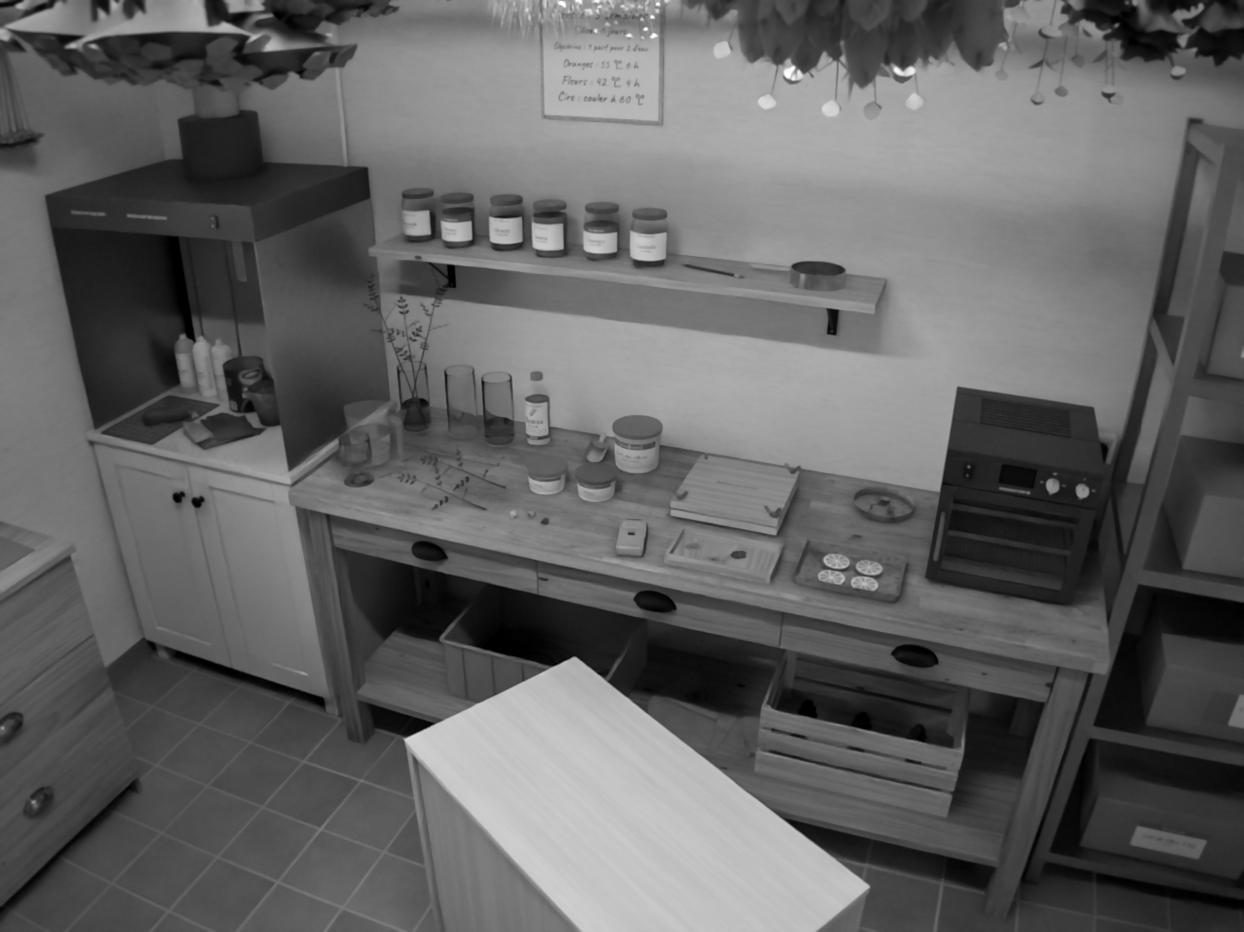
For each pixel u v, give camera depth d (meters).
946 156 2.153
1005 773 2.491
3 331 2.485
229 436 2.722
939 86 2.094
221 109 2.522
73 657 2.336
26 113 2.417
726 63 2.237
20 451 2.603
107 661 3.035
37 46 0.318
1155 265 2.083
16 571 2.166
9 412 2.547
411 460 2.643
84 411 2.806
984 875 2.429
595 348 2.683
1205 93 1.895
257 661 2.966
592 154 2.449
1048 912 2.310
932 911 2.335
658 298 2.555
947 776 2.309
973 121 2.099
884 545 2.271
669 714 2.717
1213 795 2.248
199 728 2.908
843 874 1.541
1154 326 2.054
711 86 2.273
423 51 2.485
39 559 2.214
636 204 2.466
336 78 2.572
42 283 2.581
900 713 2.657
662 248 2.342
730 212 2.390
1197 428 2.196
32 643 2.205
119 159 2.758
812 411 2.537
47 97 2.469
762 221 2.371
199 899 2.339
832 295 2.193
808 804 2.415
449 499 2.455
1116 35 0.379
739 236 2.408
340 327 2.688
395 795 2.694
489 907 1.771
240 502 2.696
